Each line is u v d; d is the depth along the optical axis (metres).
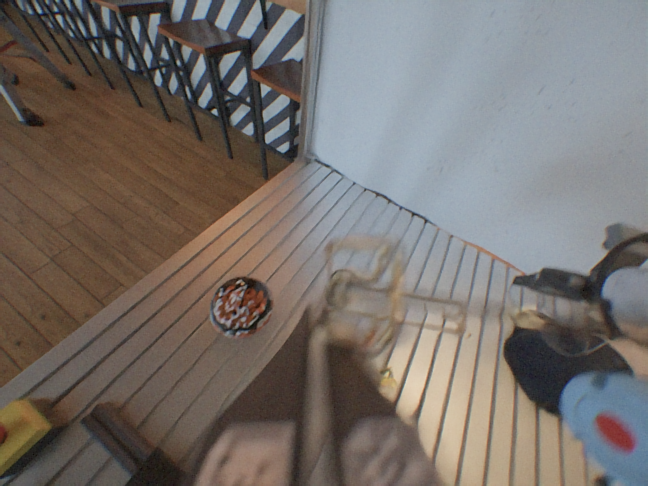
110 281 1.195
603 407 0.137
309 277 0.571
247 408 0.054
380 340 0.073
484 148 0.537
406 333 0.529
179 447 0.366
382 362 0.486
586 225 0.530
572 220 0.540
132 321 0.456
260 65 1.544
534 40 0.389
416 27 0.451
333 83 0.624
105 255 1.268
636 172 0.432
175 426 0.388
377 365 0.481
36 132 1.705
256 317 0.428
